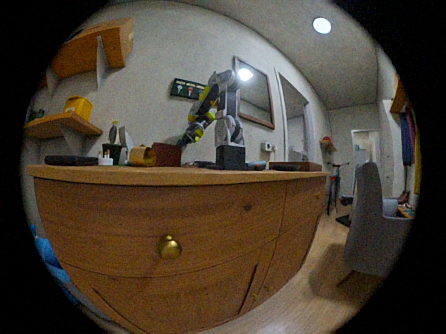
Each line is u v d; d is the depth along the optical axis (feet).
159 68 1.532
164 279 0.441
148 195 0.439
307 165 1.411
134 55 1.209
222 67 2.180
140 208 0.419
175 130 1.803
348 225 3.081
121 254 0.345
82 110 0.658
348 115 6.263
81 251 0.205
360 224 1.043
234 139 1.190
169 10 1.132
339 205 6.147
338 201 7.104
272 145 2.766
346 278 0.721
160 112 1.658
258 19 2.134
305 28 1.710
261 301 1.080
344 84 3.967
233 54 2.331
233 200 0.650
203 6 1.559
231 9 1.750
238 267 0.707
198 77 1.926
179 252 0.402
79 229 0.234
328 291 0.820
